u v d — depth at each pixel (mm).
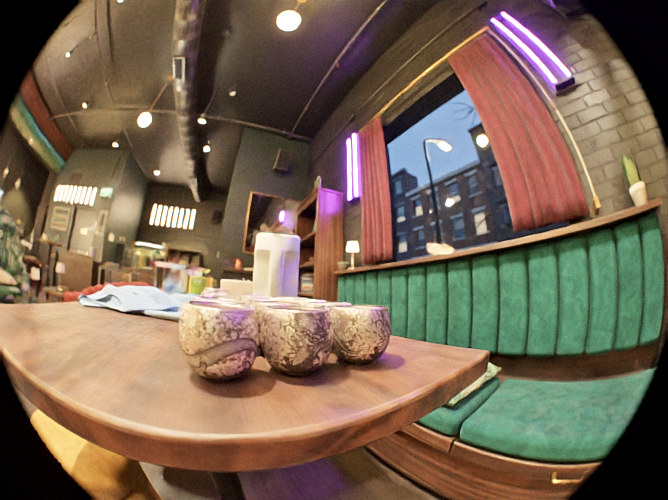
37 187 1787
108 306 273
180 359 175
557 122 515
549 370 473
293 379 180
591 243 381
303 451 92
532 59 504
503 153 778
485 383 543
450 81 1175
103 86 1361
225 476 200
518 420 266
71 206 2275
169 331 270
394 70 1736
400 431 561
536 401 300
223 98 2598
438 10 1054
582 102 328
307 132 3606
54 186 1887
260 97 2700
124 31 729
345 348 219
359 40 1770
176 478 297
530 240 623
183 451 60
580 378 306
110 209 2915
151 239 4837
